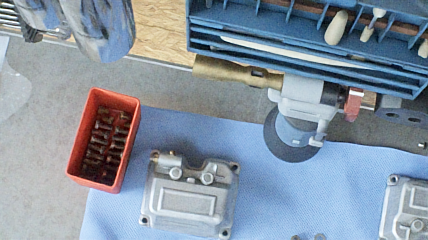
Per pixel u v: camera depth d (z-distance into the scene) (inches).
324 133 23.05
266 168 27.03
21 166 26.80
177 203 25.31
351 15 18.32
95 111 26.87
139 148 27.06
